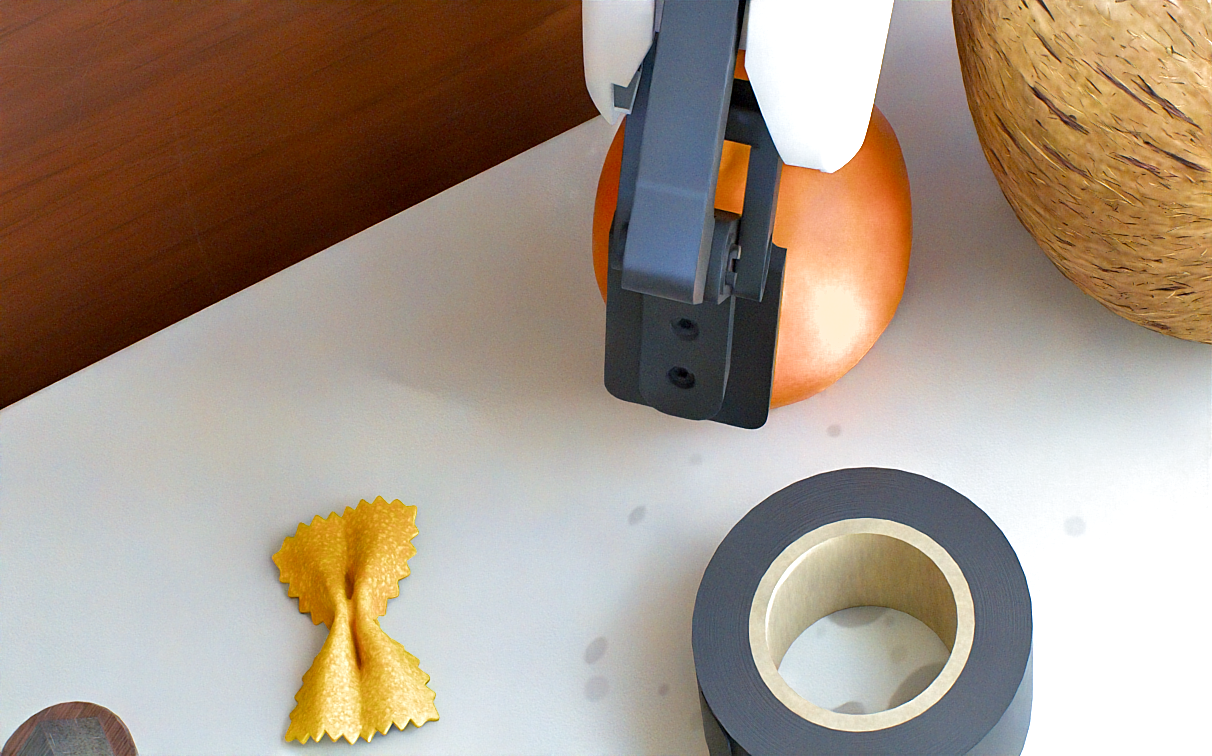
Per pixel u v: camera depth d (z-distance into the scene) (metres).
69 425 0.550
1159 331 0.497
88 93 0.558
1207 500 0.499
